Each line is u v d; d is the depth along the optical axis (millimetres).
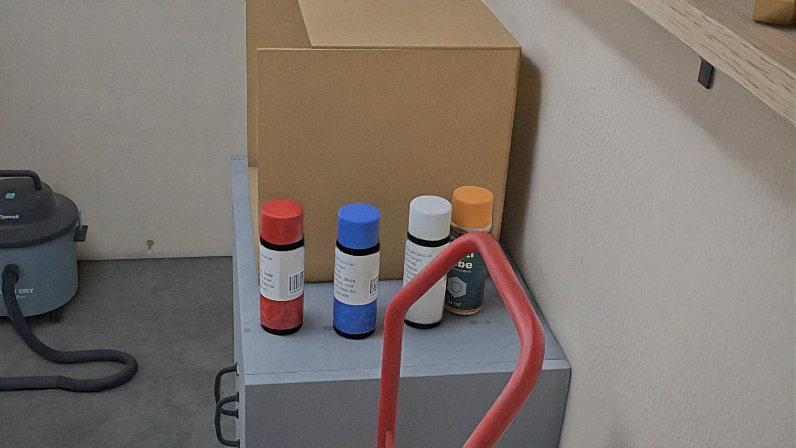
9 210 2934
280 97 1529
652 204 1226
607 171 1364
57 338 3074
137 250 3509
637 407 1286
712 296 1083
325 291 1670
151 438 2693
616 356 1350
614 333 1355
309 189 1608
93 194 3388
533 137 1677
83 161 3329
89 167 3342
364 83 1540
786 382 946
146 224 3469
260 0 1919
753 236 997
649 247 1238
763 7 514
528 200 1712
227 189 3458
